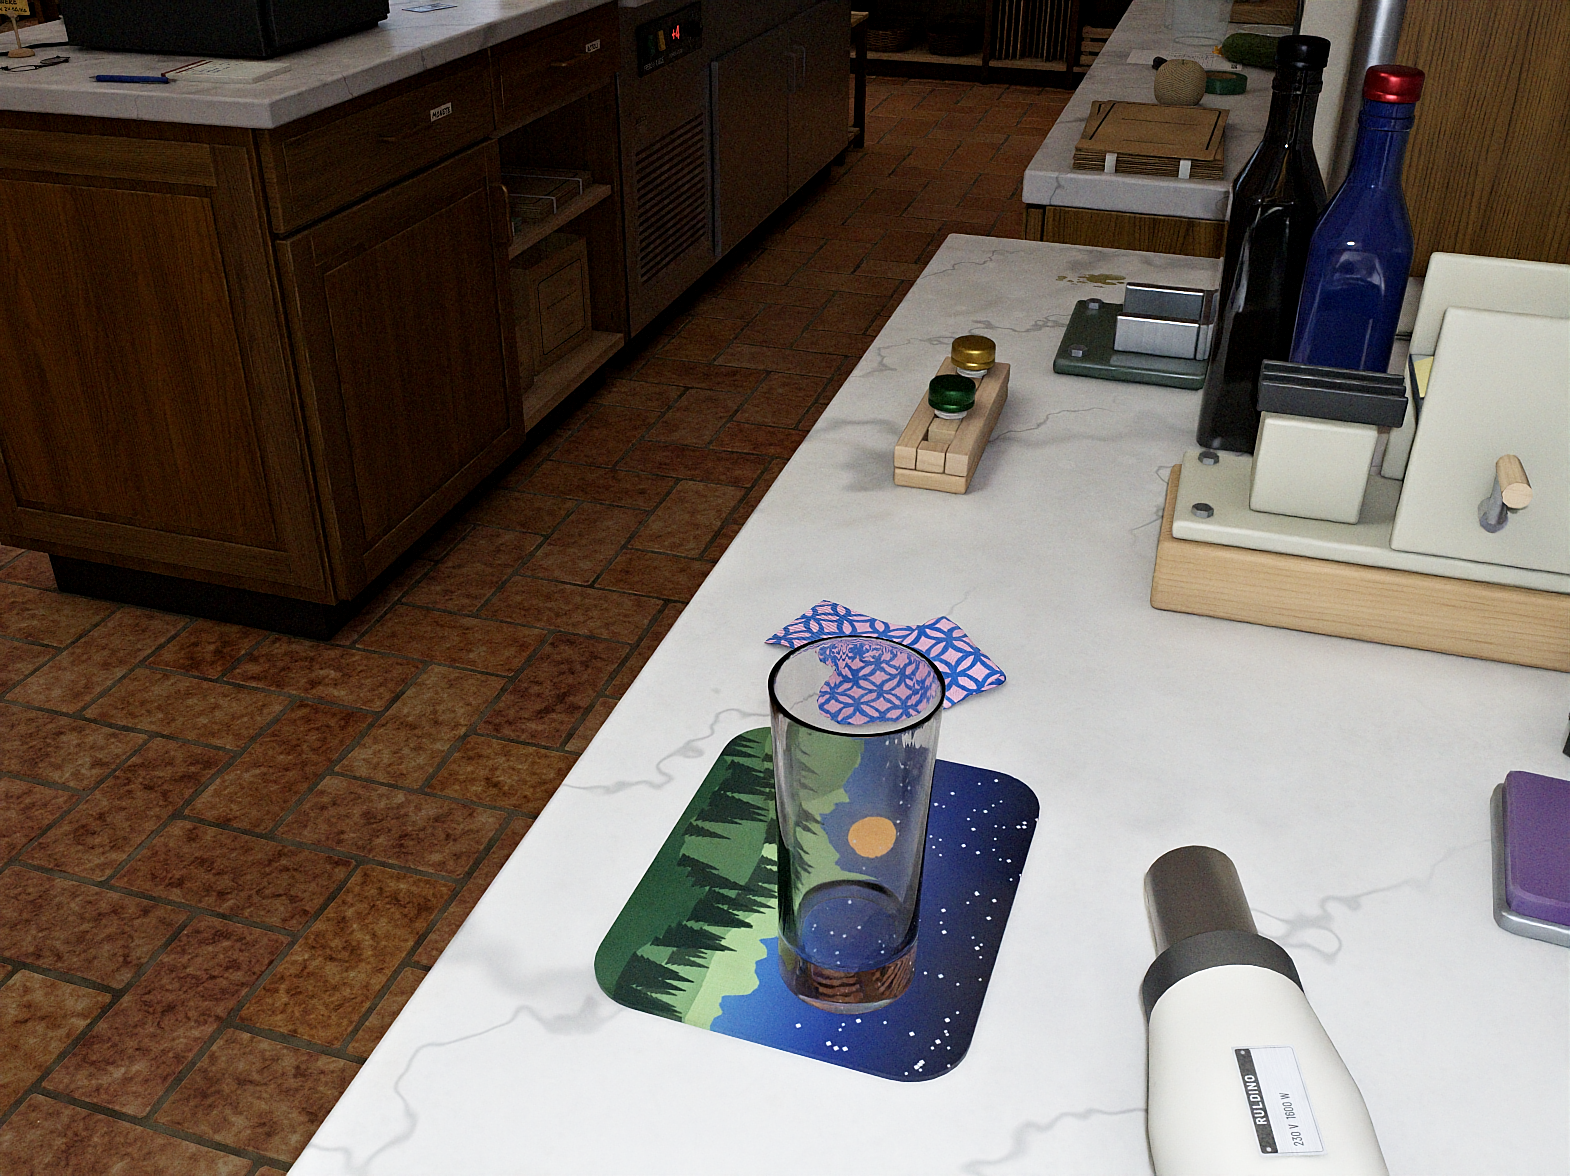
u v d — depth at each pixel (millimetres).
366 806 2069
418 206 2362
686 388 3413
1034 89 6384
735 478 2993
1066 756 708
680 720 733
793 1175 500
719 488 2953
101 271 2157
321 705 2286
